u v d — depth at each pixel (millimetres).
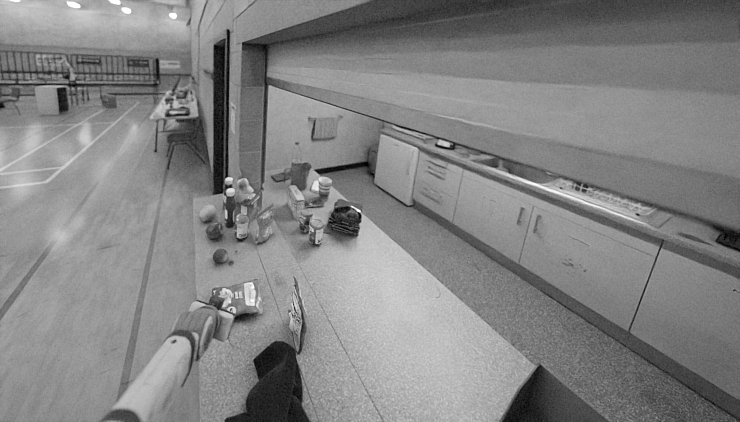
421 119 452
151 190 2851
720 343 1128
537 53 303
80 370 1197
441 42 417
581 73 269
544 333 1461
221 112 2560
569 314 1584
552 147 289
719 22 199
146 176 3182
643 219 1362
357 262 973
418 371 630
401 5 380
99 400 1096
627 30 240
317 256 994
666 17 221
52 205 2489
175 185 2987
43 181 2948
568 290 1582
